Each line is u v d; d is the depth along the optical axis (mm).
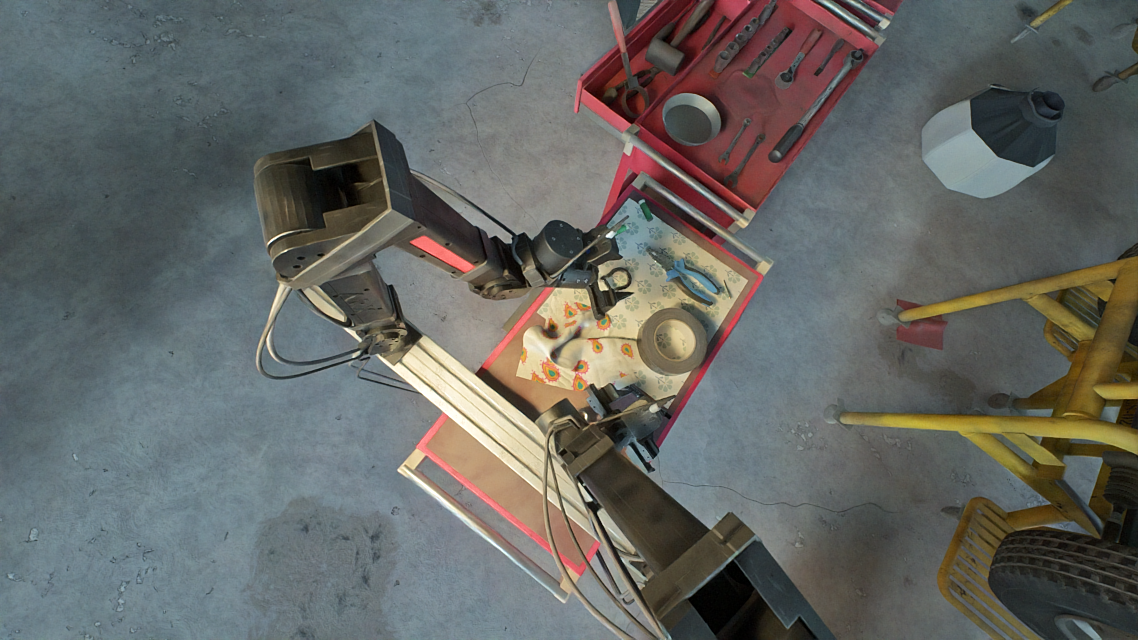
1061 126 2157
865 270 1768
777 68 1012
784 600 246
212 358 1369
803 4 1068
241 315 1418
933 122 1946
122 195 1485
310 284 318
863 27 1049
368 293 409
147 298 1398
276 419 1341
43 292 1366
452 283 1537
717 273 797
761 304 1664
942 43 2231
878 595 1407
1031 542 900
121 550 1199
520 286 526
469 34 1873
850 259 1775
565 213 1676
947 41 2240
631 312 753
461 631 1239
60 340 1332
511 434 632
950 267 1825
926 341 1705
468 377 649
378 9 1852
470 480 645
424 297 1510
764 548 251
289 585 1221
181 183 1523
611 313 748
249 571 1220
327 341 1427
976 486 1556
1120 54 2379
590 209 1694
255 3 1783
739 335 1615
